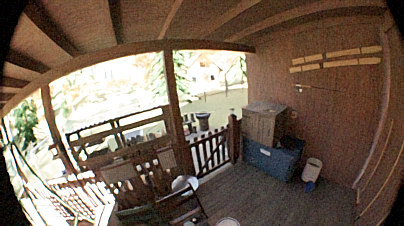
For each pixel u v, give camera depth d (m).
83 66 0.773
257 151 2.023
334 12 0.567
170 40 1.298
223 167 2.354
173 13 0.843
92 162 1.028
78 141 0.898
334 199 0.795
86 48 0.817
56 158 0.518
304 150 1.705
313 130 1.520
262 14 1.107
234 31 1.647
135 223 1.107
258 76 2.329
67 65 0.629
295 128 1.840
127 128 1.302
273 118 1.604
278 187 1.567
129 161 1.255
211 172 2.257
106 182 1.065
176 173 1.807
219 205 1.507
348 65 0.777
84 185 0.848
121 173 1.190
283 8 0.898
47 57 0.366
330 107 1.196
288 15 0.942
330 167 1.202
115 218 0.859
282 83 1.905
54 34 0.249
